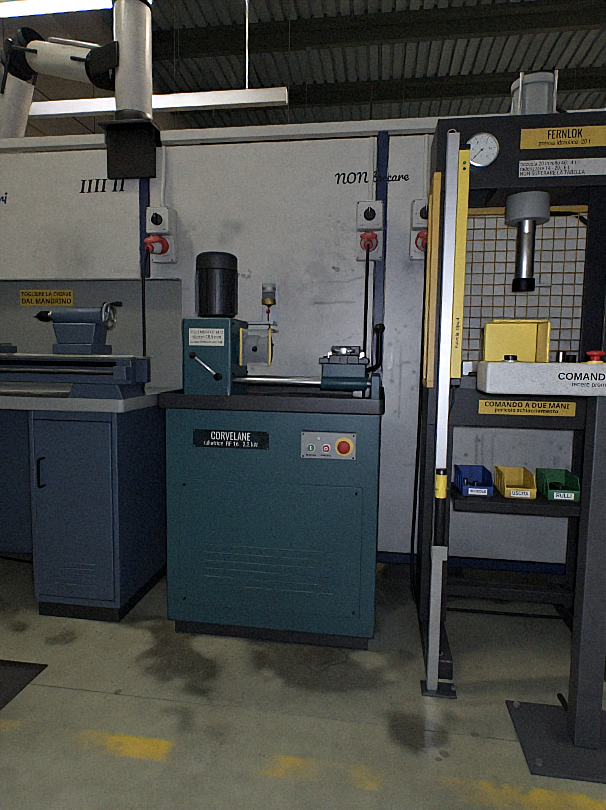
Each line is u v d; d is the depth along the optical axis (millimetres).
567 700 1512
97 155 2341
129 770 1238
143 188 2321
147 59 2268
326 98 12365
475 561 2258
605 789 1203
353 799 1167
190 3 9492
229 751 1301
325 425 1686
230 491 1748
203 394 1698
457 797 1176
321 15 9712
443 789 1197
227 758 1279
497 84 11791
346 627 1736
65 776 1218
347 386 1818
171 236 2278
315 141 2195
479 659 1709
